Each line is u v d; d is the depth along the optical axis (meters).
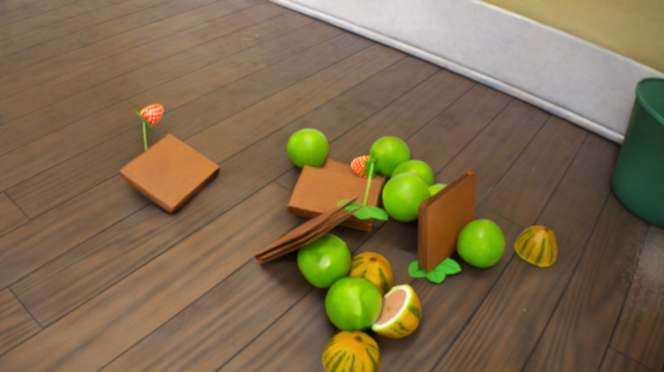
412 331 0.569
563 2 0.944
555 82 1.001
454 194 0.653
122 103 0.946
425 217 0.629
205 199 0.753
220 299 0.612
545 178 0.843
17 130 0.858
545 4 0.970
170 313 0.590
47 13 1.275
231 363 0.543
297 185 0.747
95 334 0.556
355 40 1.233
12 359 0.515
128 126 0.888
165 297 0.608
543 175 0.849
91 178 0.772
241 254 0.673
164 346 0.553
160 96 0.973
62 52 1.100
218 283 0.631
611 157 0.908
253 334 0.575
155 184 0.734
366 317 0.553
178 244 0.679
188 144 0.858
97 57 1.088
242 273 0.647
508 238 0.722
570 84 0.981
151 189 0.726
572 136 0.958
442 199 0.637
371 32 1.235
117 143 0.847
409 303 0.552
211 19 1.281
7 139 0.835
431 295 0.634
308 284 0.639
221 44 1.169
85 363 0.524
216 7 1.348
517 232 0.733
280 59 1.125
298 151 0.789
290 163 0.834
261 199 0.761
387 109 0.987
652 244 0.717
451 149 0.894
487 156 0.884
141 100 0.958
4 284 0.597
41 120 0.887
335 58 1.147
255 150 0.856
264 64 1.102
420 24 1.154
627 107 0.917
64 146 0.831
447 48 1.134
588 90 0.960
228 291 0.623
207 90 1.001
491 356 0.561
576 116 0.988
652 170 0.720
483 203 0.782
